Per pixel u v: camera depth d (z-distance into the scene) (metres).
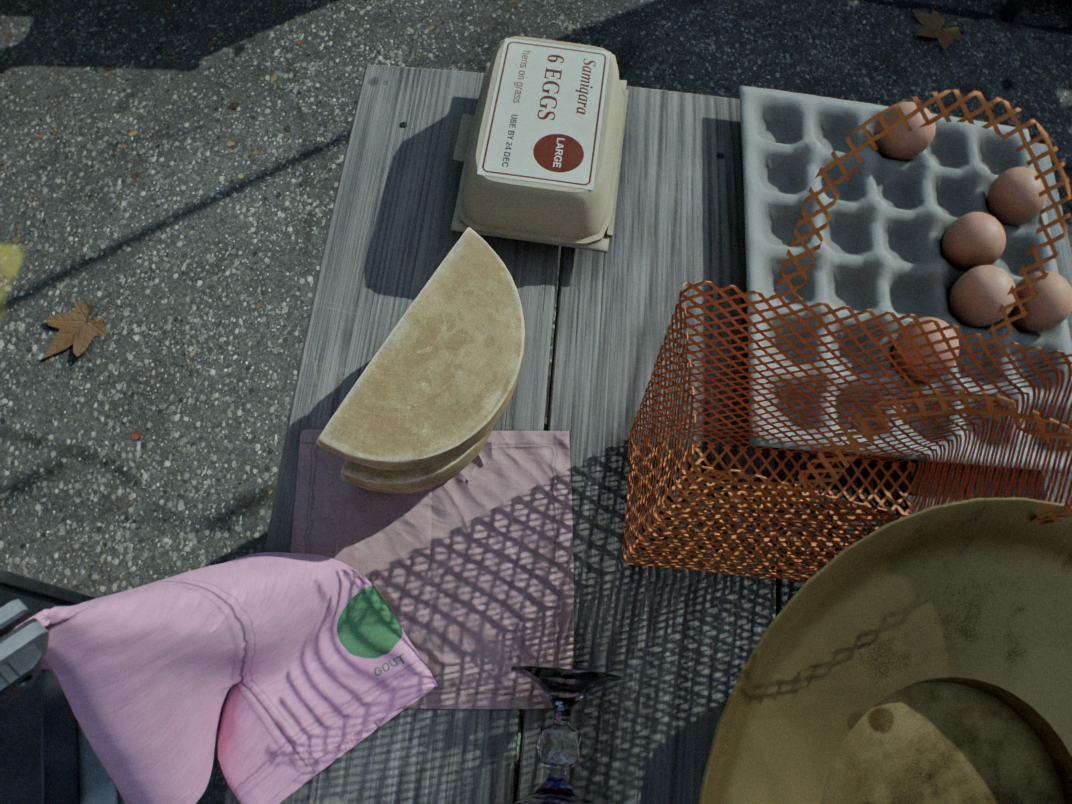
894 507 0.546
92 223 1.566
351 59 1.737
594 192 0.547
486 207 0.562
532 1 1.821
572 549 0.529
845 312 0.575
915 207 0.620
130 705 0.349
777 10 1.852
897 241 0.619
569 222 0.565
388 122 0.644
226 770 0.465
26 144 1.631
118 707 0.343
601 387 0.570
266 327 1.500
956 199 0.635
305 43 1.750
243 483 1.394
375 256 0.599
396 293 0.589
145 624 0.320
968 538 0.342
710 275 0.606
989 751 0.361
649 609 0.518
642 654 0.507
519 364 0.433
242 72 1.715
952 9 1.893
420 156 0.633
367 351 0.572
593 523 0.536
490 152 0.552
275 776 0.460
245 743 0.465
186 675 0.382
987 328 0.579
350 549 0.522
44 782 0.982
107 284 1.519
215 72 1.713
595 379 0.572
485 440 0.510
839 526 0.375
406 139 0.638
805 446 0.536
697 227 0.621
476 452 0.509
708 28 1.817
